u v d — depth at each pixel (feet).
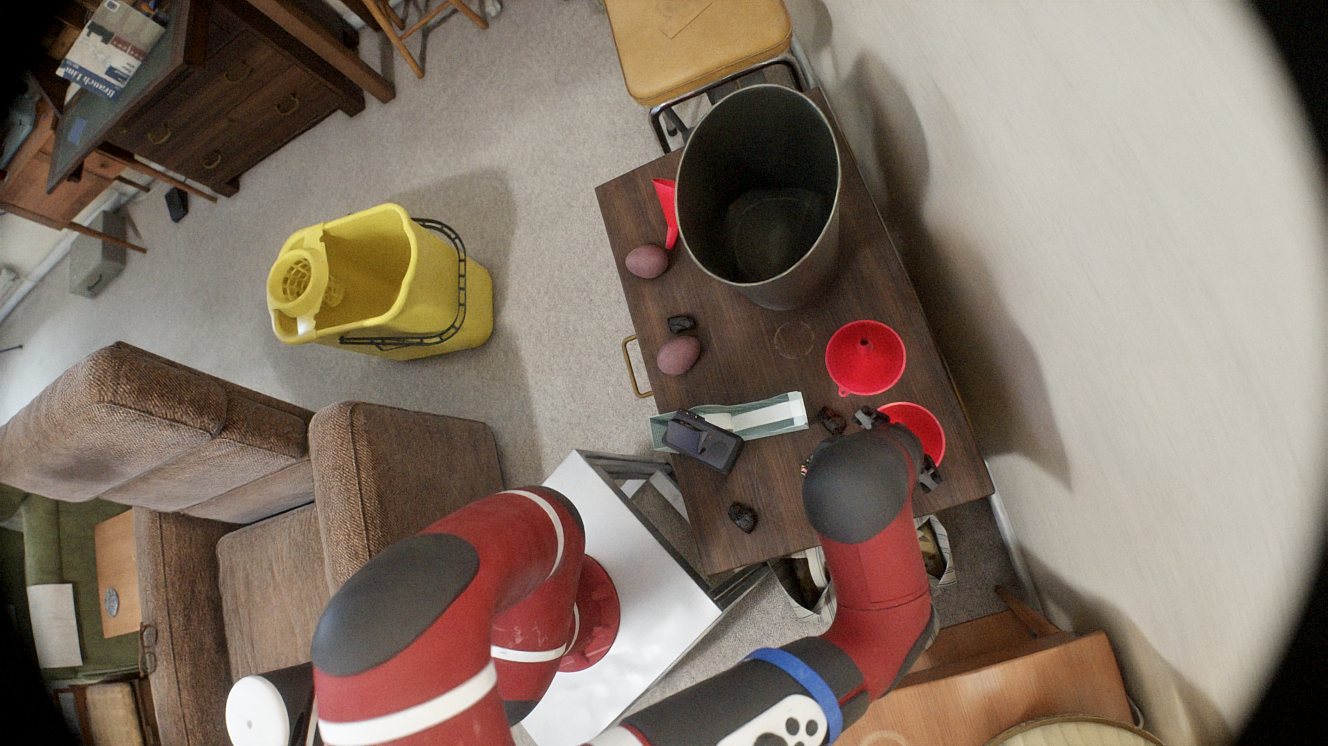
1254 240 0.944
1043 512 3.078
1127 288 1.489
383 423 4.245
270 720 1.546
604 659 3.286
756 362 3.233
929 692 2.540
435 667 1.021
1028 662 2.432
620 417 5.421
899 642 1.600
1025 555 3.854
